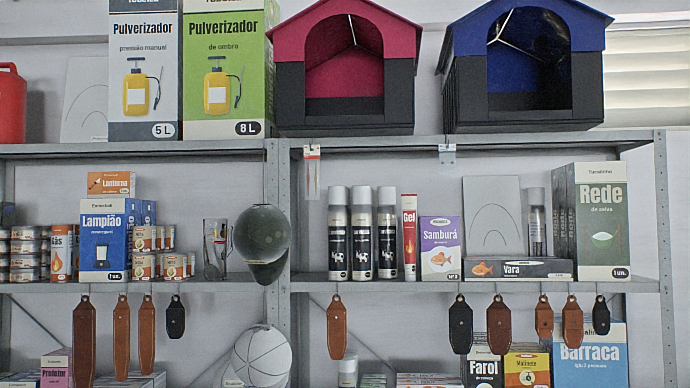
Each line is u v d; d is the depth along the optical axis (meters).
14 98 2.059
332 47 2.144
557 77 2.112
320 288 1.850
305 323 2.238
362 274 1.854
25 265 1.960
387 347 2.212
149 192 2.326
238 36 1.934
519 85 2.181
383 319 2.219
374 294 2.227
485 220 2.157
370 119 1.716
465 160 2.226
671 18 2.161
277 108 1.743
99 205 1.941
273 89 2.034
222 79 1.933
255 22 1.930
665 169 1.777
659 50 2.249
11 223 2.175
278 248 1.792
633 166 2.172
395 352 2.208
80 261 1.937
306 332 2.235
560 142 1.982
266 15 1.958
